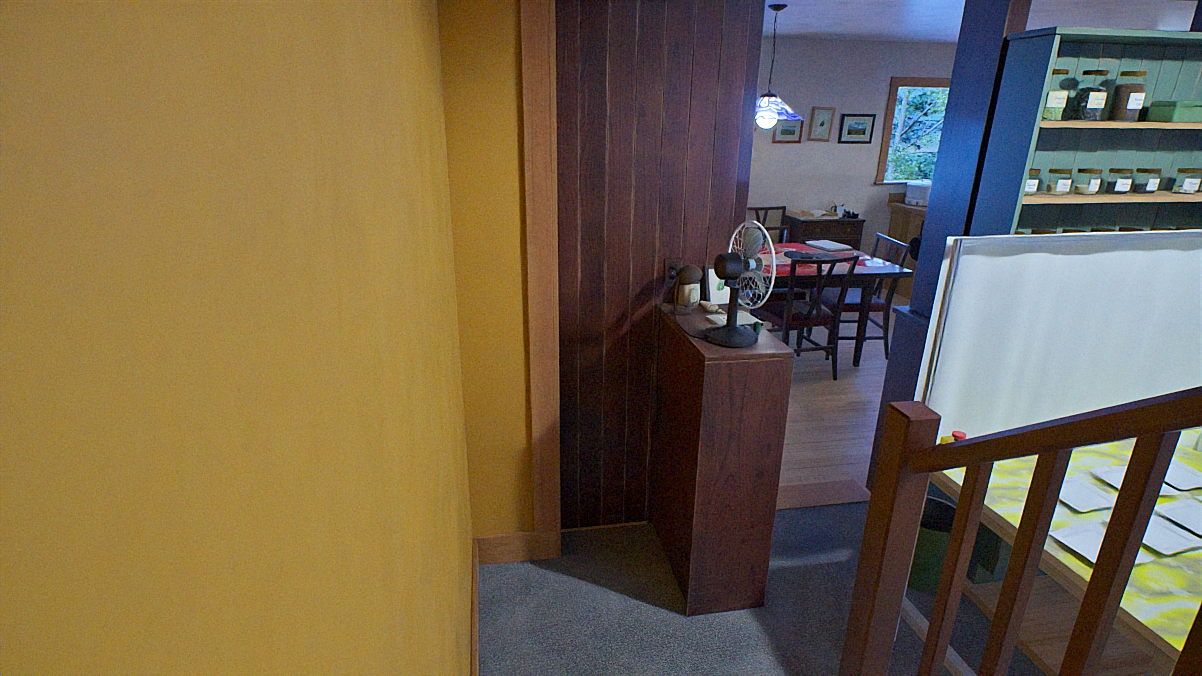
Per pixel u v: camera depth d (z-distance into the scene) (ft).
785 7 13.603
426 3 4.902
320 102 1.445
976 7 7.886
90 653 0.549
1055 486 3.102
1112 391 7.048
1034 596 8.193
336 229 1.541
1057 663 7.192
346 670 1.428
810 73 19.912
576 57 7.266
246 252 0.952
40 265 0.510
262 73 1.063
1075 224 8.382
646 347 8.634
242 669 0.864
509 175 7.035
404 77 3.156
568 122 7.486
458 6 6.401
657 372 8.465
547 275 7.432
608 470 9.176
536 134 6.889
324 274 1.406
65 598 0.521
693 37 7.433
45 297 0.514
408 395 2.718
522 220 7.224
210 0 0.867
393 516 2.173
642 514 9.539
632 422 8.983
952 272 5.977
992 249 6.139
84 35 0.583
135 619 0.618
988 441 3.389
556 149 6.979
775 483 7.339
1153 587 4.730
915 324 9.102
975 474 3.549
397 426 2.364
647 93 7.536
